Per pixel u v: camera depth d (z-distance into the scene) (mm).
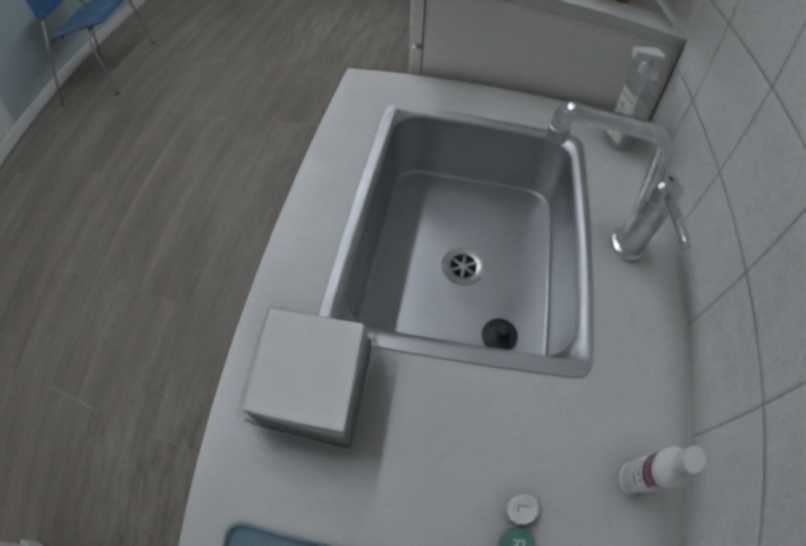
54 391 1143
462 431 454
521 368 488
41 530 883
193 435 1133
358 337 427
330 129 669
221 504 399
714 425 401
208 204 1544
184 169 1633
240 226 1497
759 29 351
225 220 1509
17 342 1212
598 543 387
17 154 1733
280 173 1621
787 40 300
